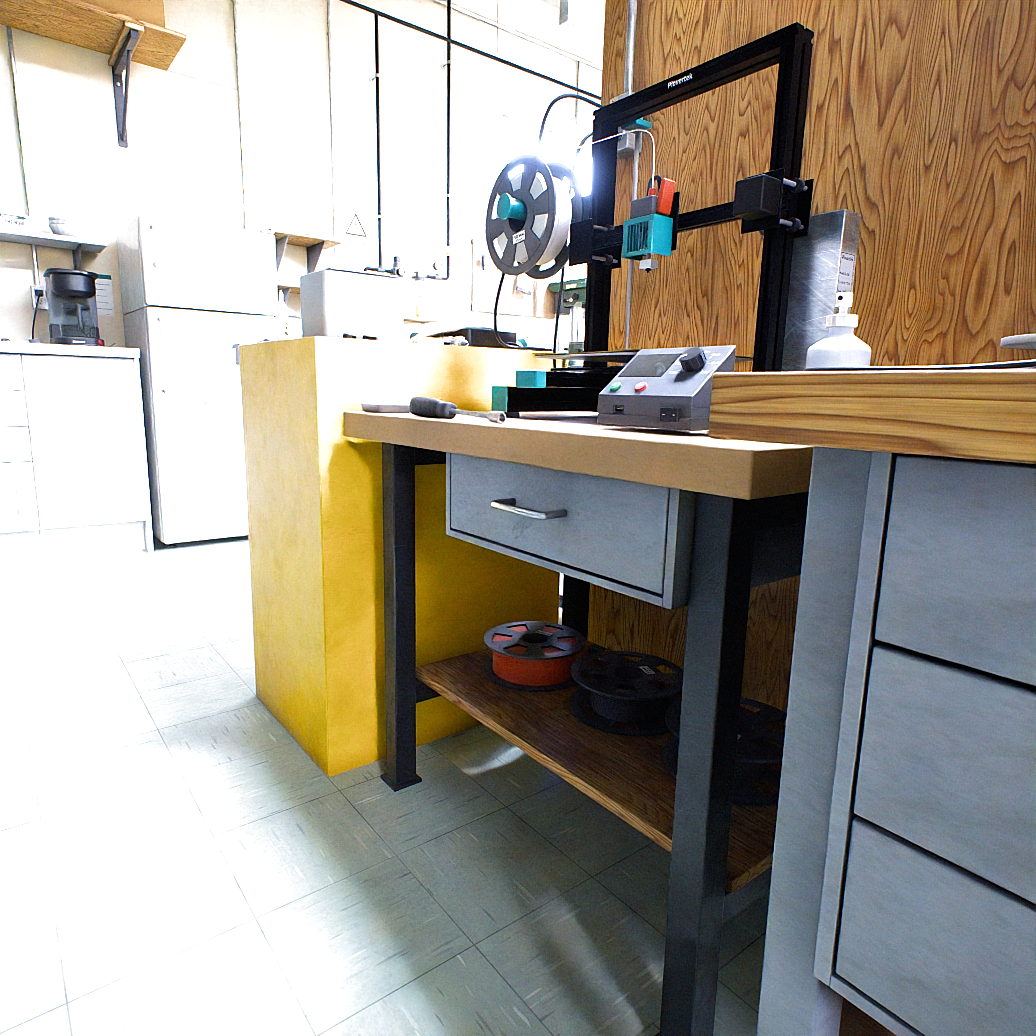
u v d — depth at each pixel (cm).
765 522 71.8
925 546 40.0
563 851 115.6
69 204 321.1
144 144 335.2
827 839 48.9
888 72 103.2
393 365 130.5
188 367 304.7
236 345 315.4
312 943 95.8
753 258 123.2
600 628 163.9
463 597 149.3
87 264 328.7
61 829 119.1
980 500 37.6
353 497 129.8
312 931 97.8
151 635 209.9
